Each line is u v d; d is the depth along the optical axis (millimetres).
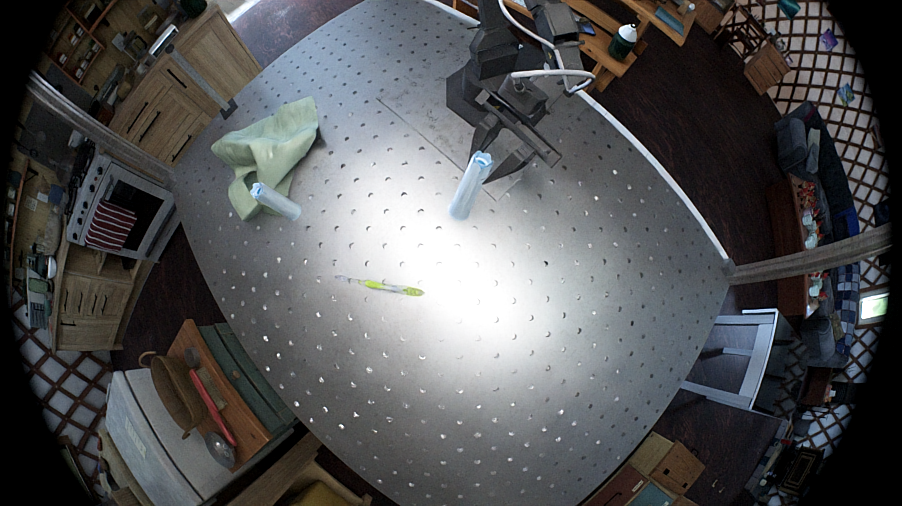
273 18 1810
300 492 918
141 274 1188
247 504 410
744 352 946
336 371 489
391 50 667
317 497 814
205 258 536
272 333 502
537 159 579
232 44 927
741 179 1449
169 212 1167
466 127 594
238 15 1897
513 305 521
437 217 559
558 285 529
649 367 482
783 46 1009
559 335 506
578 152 596
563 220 559
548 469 434
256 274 530
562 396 476
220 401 564
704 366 1141
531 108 274
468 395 481
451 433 462
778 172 1503
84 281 614
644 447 986
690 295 516
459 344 505
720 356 1145
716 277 527
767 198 1374
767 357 458
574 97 621
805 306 794
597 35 1126
